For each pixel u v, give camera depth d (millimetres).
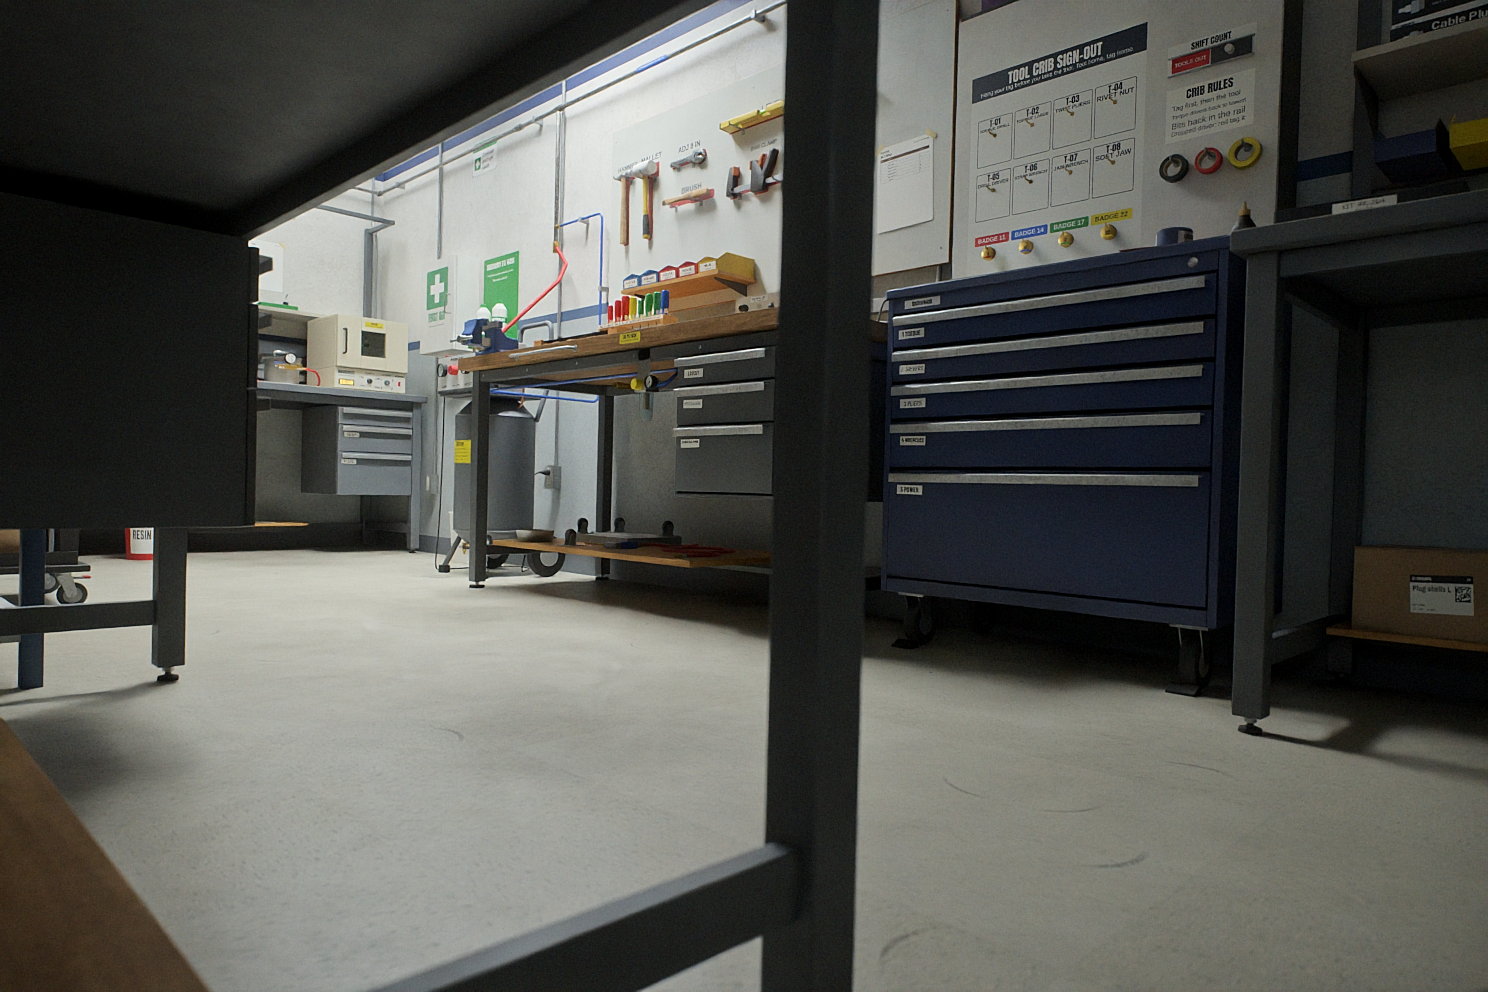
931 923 904
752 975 799
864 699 1873
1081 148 2471
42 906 551
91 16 910
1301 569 2251
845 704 665
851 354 657
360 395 5056
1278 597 2243
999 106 2642
